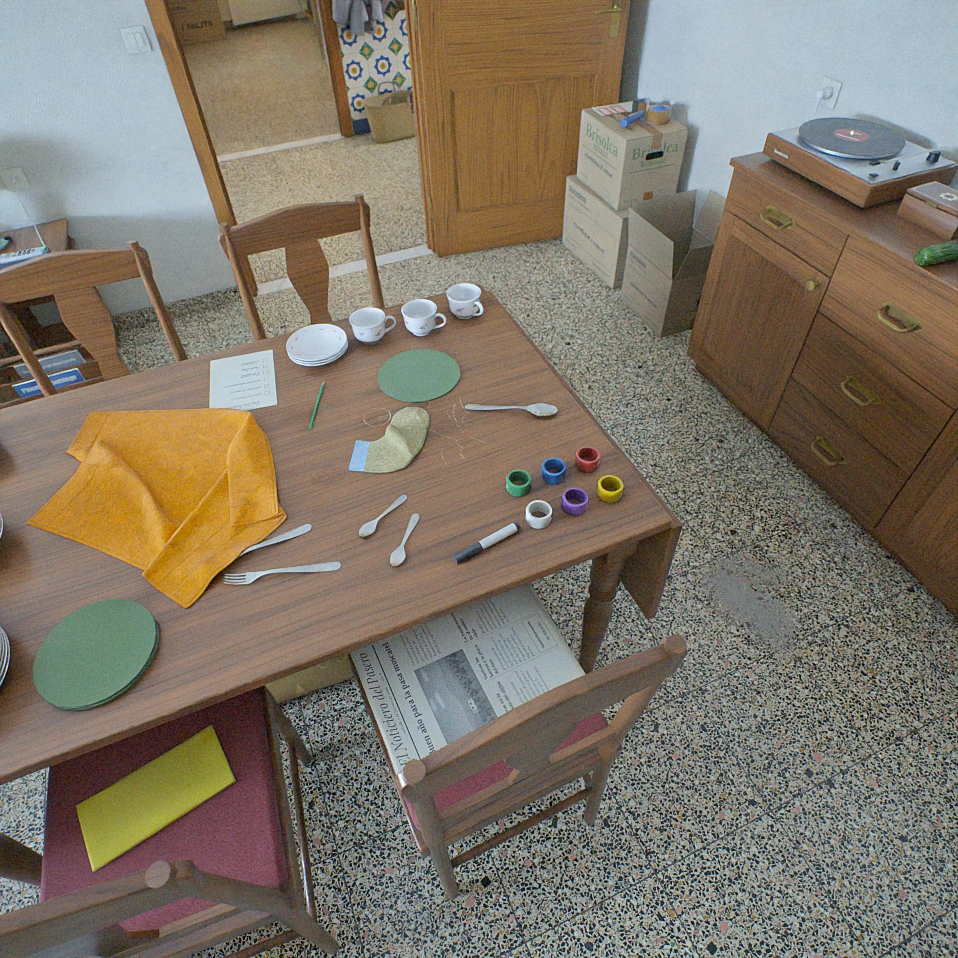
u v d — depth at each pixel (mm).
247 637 1042
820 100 2122
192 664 1012
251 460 1287
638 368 2668
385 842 1514
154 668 1009
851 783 1567
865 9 1921
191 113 2498
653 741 1653
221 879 799
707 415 2465
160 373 1514
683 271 2559
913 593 1917
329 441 1341
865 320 1770
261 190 3938
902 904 1394
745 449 2339
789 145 1902
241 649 1027
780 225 1940
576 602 1935
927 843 1472
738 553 2035
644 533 1165
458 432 1347
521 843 1504
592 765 1220
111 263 1589
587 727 1226
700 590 1949
